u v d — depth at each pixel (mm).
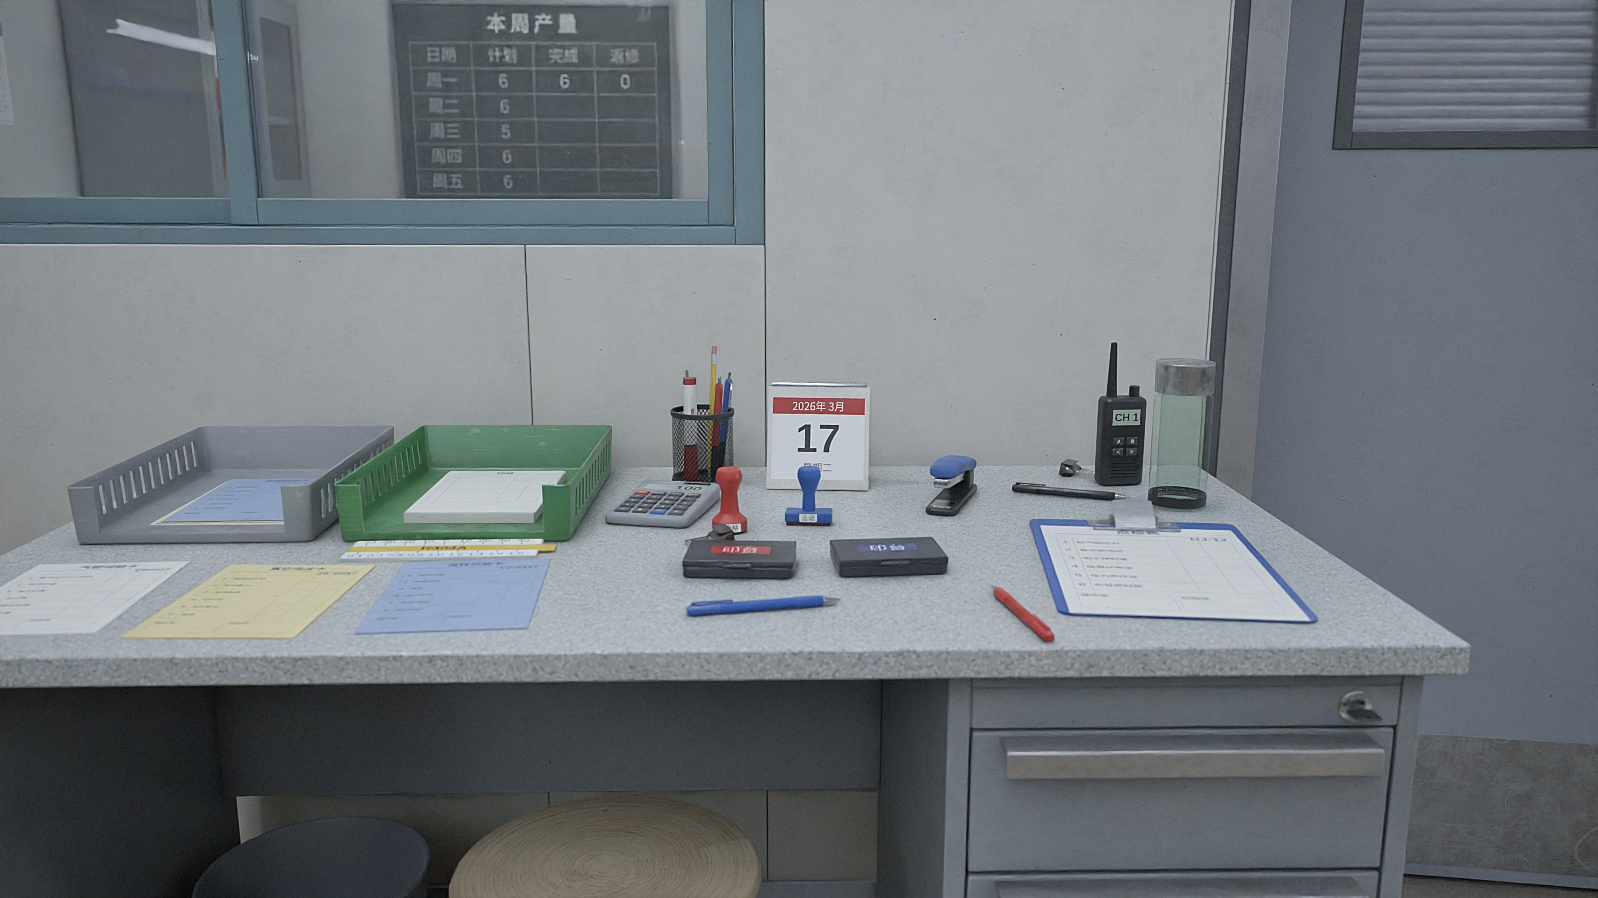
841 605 1172
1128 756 1086
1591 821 2045
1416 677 1114
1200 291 1745
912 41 1666
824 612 1153
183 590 1214
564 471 1640
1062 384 1768
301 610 1155
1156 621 1131
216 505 1504
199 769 1678
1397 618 1141
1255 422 1783
